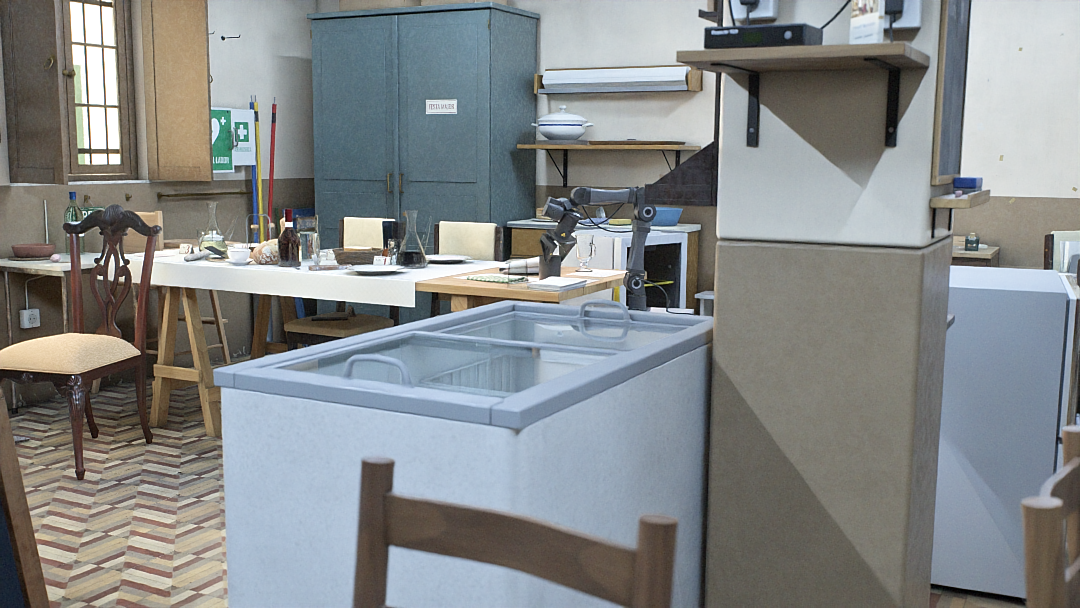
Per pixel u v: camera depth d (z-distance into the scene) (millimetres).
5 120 4974
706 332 2236
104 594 2983
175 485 3960
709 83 5698
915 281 1974
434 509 1100
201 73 5516
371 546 1125
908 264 1976
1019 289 2871
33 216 5141
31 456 4316
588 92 6015
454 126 5835
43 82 4807
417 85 5914
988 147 5100
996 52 5035
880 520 2057
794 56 1762
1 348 5042
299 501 1745
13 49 4901
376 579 1128
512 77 5919
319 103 6248
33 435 4634
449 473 1599
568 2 6022
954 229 5215
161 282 4556
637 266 3929
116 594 2984
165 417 4814
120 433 4679
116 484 3964
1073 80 4900
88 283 5448
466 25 5725
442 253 4855
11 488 2514
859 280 2021
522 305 2602
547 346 2065
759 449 2153
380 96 6038
